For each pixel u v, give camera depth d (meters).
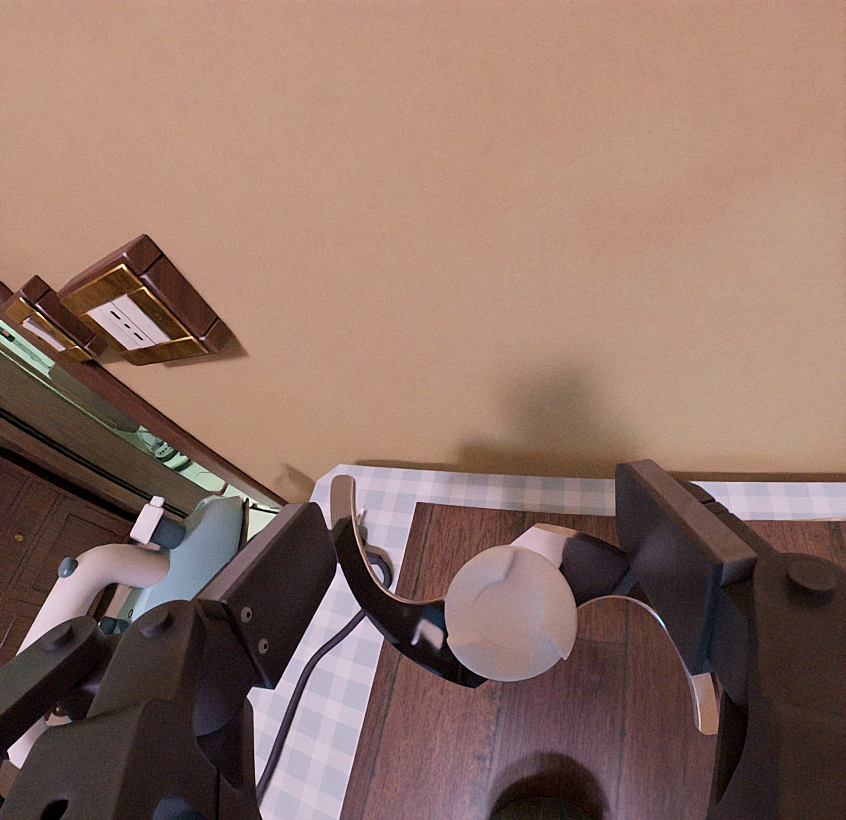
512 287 0.172
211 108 0.122
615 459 0.282
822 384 0.164
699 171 0.107
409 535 0.282
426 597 0.249
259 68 0.108
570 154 0.116
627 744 0.160
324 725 0.214
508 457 0.318
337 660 0.240
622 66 0.088
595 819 0.142
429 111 0.114
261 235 0.175
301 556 0.075
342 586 0.274
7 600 1.003
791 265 0.121
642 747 0.156
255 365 0.283
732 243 0.123
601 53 0.087
